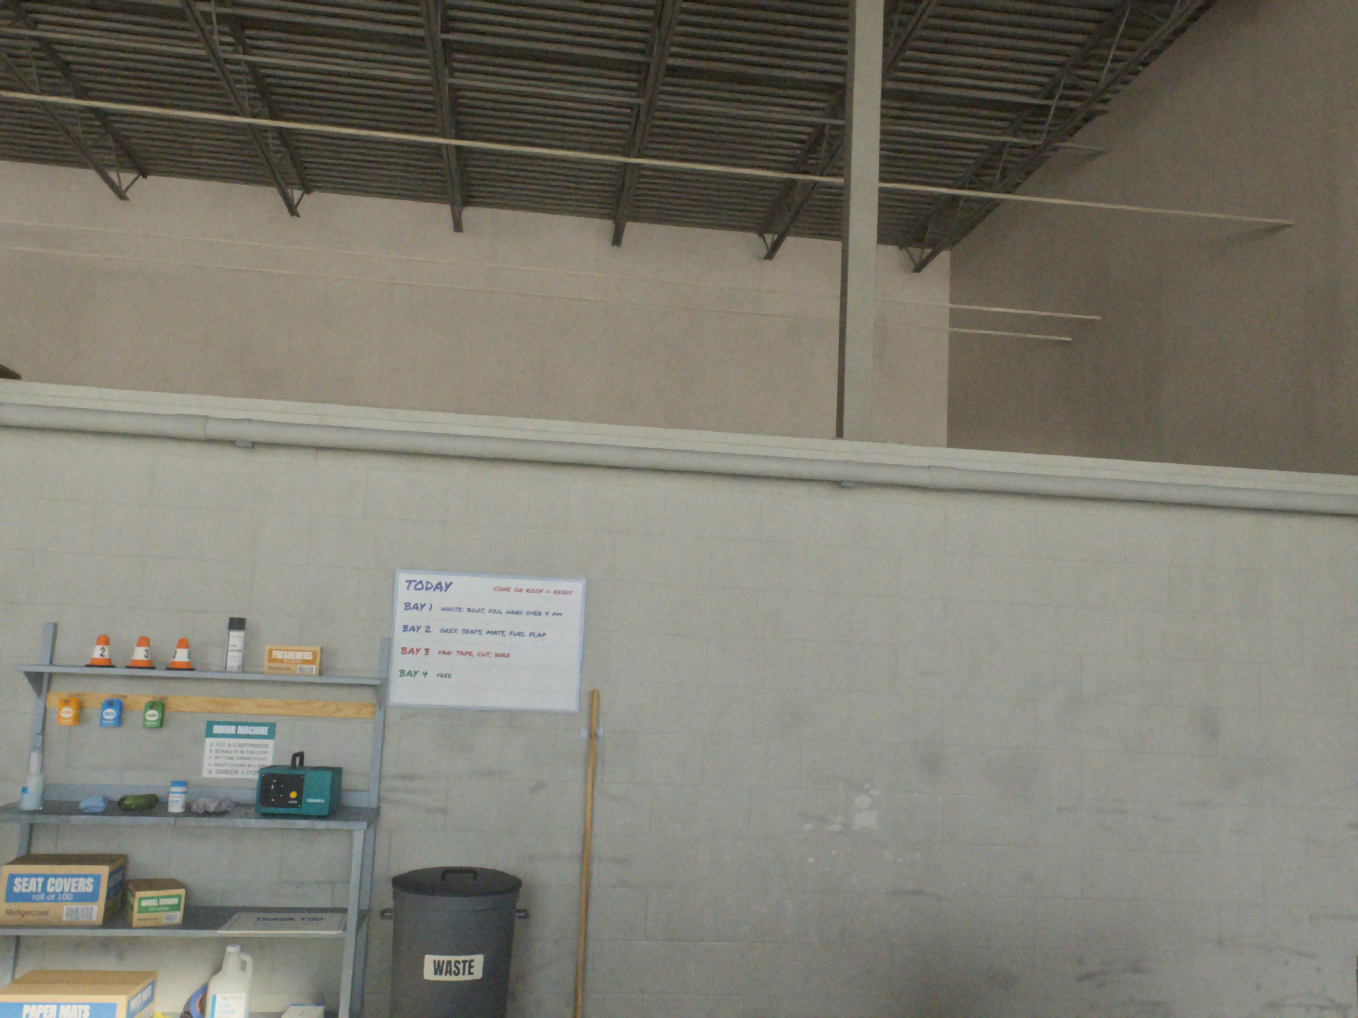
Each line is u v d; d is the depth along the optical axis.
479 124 10.434
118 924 4.271
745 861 4.928
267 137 10.939
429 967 4.147
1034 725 5.161
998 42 8.669
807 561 5.112
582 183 11.605
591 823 4.864
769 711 5.014
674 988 4.832
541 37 8.875
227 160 11.480
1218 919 5.168
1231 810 5.232
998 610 5.199
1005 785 5.112
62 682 4.663
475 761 4.832
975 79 9.270
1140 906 5.128
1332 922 5.232
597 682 4.933
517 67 9.418
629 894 4.851
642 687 4.956
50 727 4.638
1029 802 5.117
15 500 4.718
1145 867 5.151
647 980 4.822
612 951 4.817
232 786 4.700
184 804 4.405
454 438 4.770
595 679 4.934
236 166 11.537
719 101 9.785
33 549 4.705
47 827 4.596
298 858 4.700
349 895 4.310
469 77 9.538
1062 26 8.425
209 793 4.655
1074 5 8.231
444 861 4.772
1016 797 5.113
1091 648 5.235
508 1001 4.741
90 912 4.254
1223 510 5.393
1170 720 5.244
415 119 10.369
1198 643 5.303
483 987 4.191
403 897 4.219
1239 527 5.394
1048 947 5.054
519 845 4.816
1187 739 5.243
